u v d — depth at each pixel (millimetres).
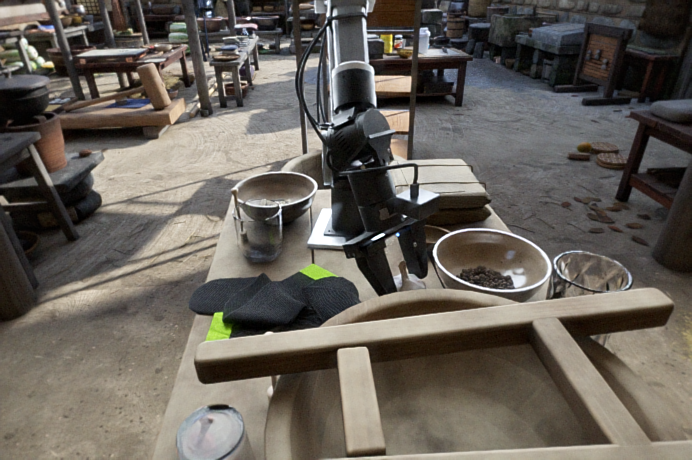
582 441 403
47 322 1508
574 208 2175
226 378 383
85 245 1947
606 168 2611
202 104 3742
